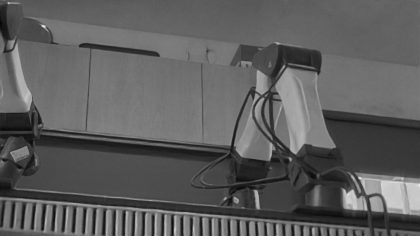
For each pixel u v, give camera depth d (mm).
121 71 2479
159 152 1884
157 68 2514
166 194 1837
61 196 788
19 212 726
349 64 3112
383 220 859
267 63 1126
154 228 752
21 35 2518
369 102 3047
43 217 732
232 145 1276
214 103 2500
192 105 2479
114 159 1849
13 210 729
